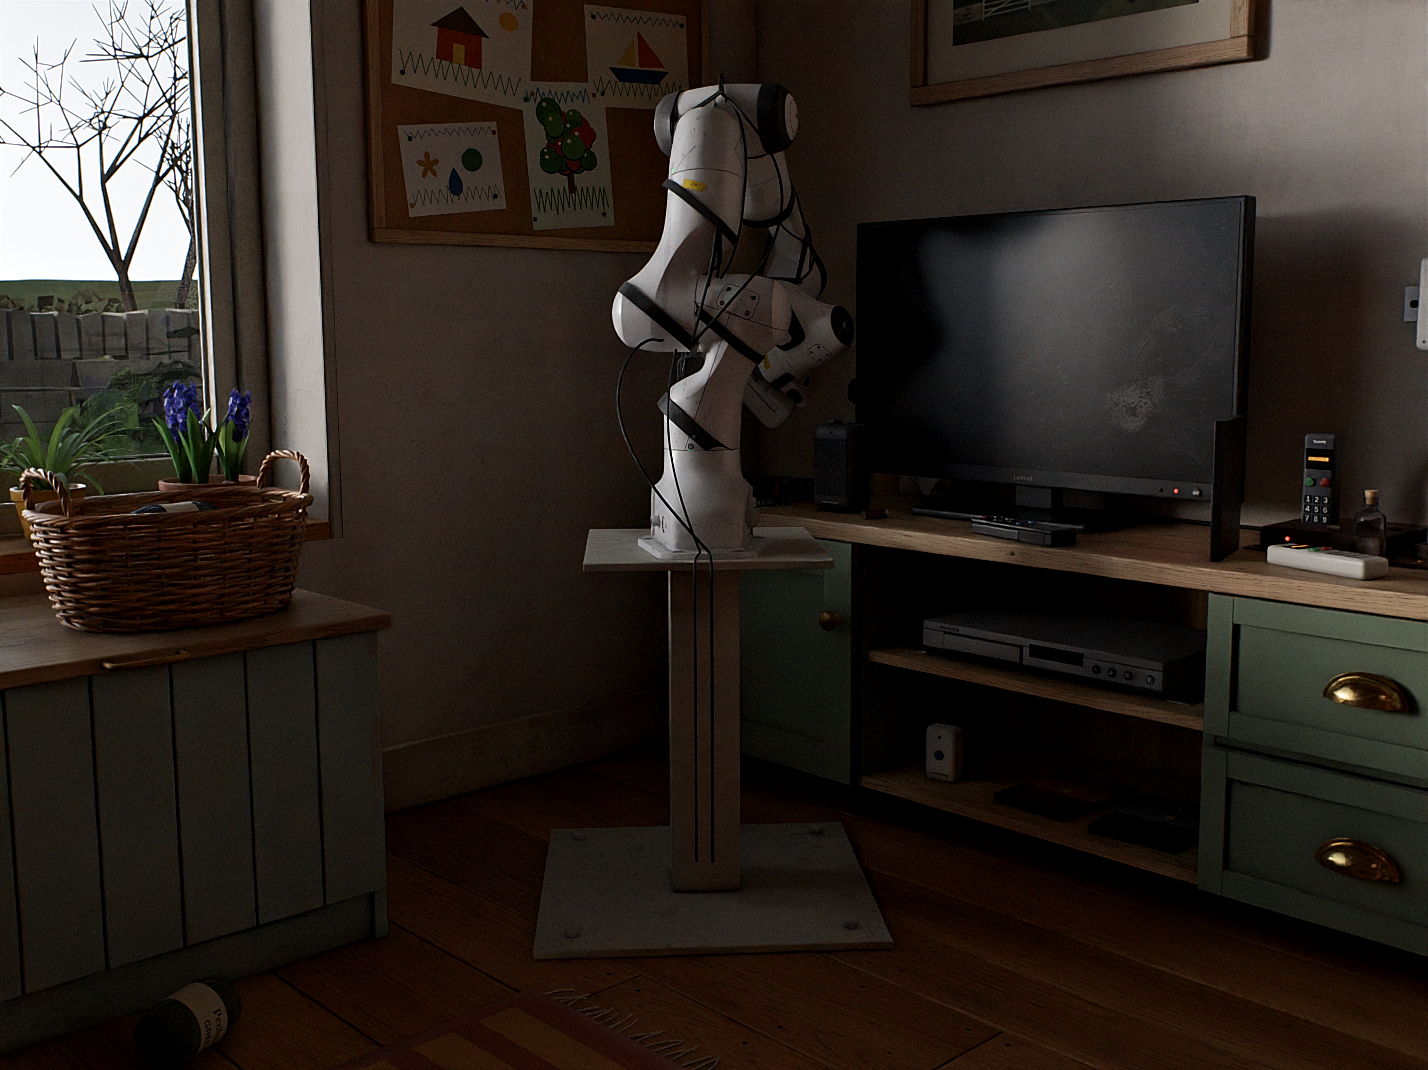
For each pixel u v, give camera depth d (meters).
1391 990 1.858
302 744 1.918
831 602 2.422
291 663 1.896
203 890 1.841
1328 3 2.157
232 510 1.863
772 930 2.021
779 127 2.151
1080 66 2.437
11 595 2.108
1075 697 2.125
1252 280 2.117
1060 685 2.165
